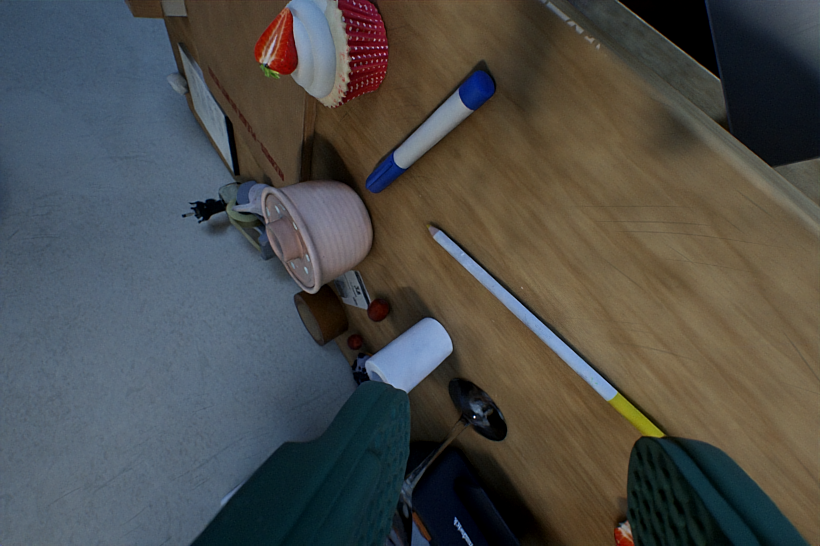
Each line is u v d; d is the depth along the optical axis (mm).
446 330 280
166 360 515
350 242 279
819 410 112
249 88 372
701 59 671
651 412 161
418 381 258
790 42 189
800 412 116
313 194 268
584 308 167
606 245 145
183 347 532
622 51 124
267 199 288
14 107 641
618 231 138
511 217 179
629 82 115
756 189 102
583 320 170
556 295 177
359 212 286
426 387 364
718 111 542
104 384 473
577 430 207
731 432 136
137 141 701
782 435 123
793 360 112
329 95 201
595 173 136
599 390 171
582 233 151
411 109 204
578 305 169
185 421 484
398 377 243
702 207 114
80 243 558
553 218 159
